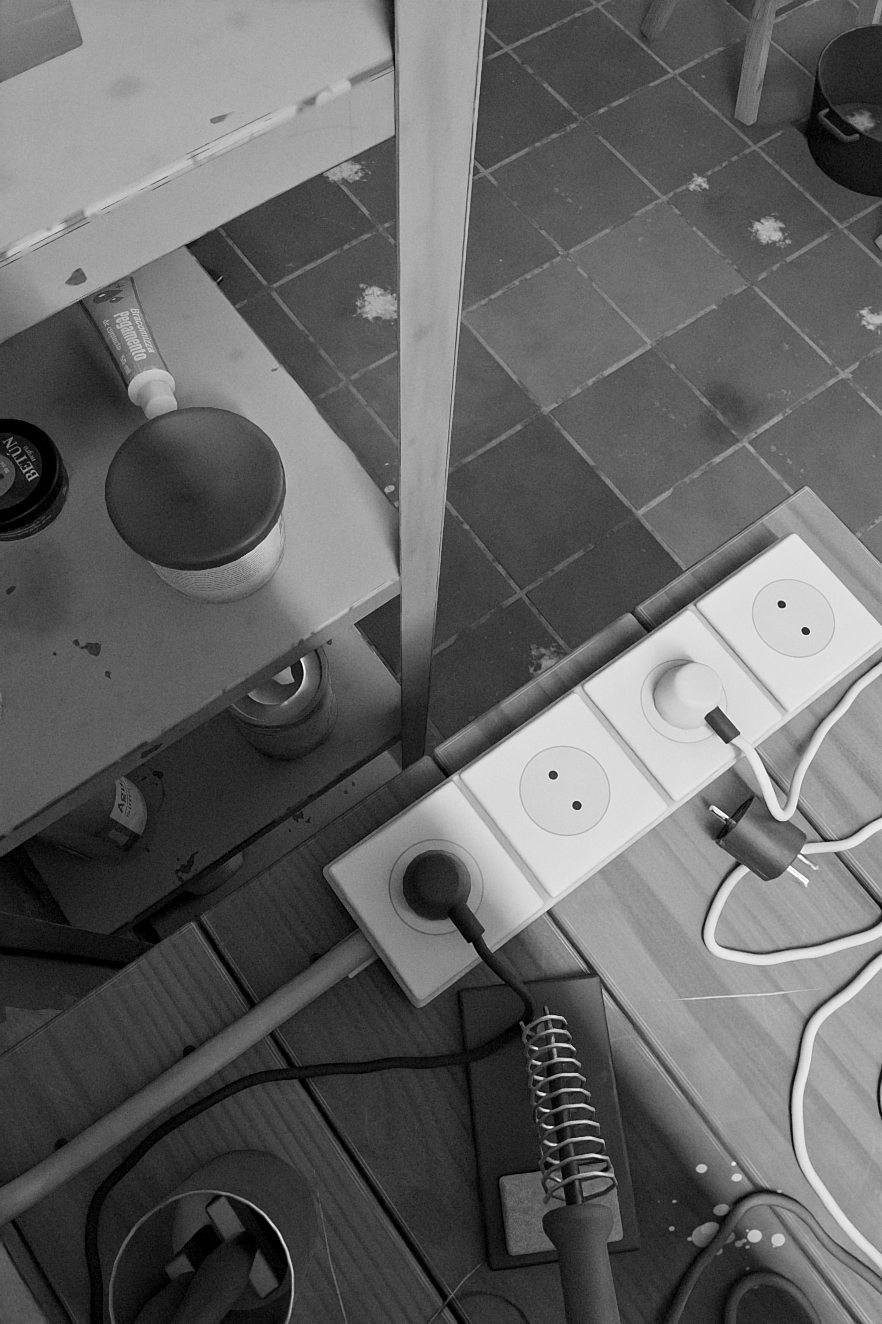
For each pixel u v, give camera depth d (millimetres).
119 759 564
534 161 1858
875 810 569
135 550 530
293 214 1793
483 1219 484
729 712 542
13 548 607
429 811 518
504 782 524
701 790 570
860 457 1656
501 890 505
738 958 532
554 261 1778
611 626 604
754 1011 529
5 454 598
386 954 493
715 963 537
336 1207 490
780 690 548
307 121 268
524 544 1577
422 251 346
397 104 281
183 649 588
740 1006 530
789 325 1746
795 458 1651
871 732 585
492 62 1947
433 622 723
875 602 615
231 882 1283
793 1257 488
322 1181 493
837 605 567
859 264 1802
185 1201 484
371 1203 491
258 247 1764
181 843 923
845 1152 506
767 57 1793
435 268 360
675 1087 514
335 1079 510
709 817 565
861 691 594
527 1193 480
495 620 1530
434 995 493
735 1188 498
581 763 529
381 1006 523
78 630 590
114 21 272
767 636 558
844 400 1695
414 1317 474
